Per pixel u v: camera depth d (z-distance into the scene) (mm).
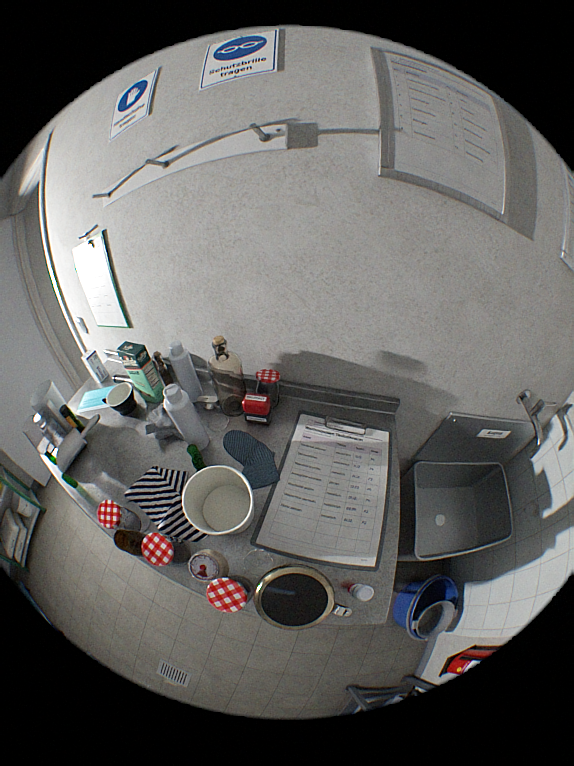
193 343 523
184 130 177
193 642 364
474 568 434
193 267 381
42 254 694
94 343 662
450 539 525
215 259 363
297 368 499
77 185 217
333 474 385
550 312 206
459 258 251
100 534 743
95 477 328
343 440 443
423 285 306
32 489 676
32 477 722
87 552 595
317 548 278
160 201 286
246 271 370
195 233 331
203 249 352
